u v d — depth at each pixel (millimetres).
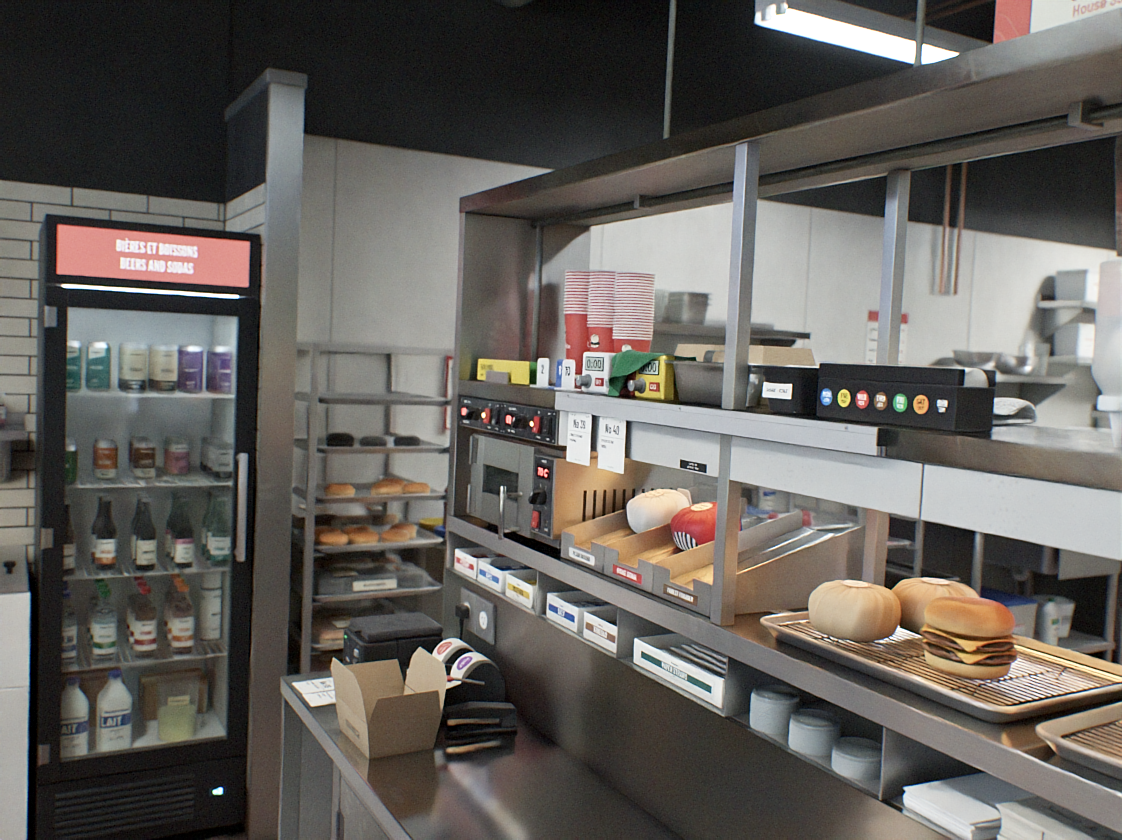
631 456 1663
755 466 1389
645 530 1854
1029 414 1383
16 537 3510
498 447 2111
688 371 1577
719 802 1440
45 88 3454
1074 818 1025
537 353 2329
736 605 1516
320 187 3927
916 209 5480
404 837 1499
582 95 4449
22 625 2948
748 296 1431
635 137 4595
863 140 1379
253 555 3283
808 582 1582
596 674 1740
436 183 4154
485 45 4213
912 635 1382
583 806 1607
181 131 3671
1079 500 972
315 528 3527
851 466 1233
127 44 3566
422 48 4084
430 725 1800
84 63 3505
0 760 2945
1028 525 1020
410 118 4081
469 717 1876
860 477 1220
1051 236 6033
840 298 5262
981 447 1063
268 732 3274
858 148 1431
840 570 1613
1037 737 1062
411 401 3465
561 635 1850
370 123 4004
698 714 1486
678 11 4657
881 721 1178
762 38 4899
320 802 2212
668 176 1718
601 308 2191
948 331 5668
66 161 3500
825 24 3416
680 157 1542
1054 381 5642
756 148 1419
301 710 2015
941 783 1185
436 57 4115
